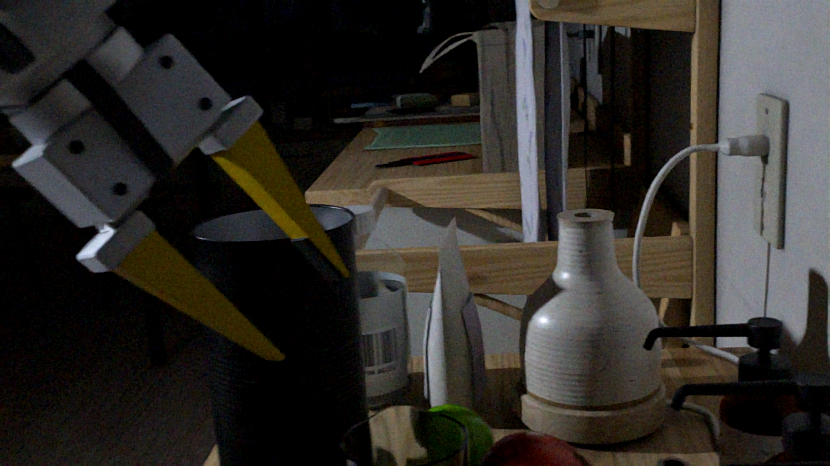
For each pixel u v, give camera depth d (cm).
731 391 49.1
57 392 312.7
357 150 195.3
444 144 192.7
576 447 72.0
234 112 48.4
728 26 95.1
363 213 79.0
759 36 84.7
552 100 115.4
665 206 122.8
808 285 74.3
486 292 106.6
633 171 146.0
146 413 291.0
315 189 157.0
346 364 60.2
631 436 71.3
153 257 45.8
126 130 43.5
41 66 41.8
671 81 125.1
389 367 80.3
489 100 154.1
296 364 58.2
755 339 56.8
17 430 286.6
